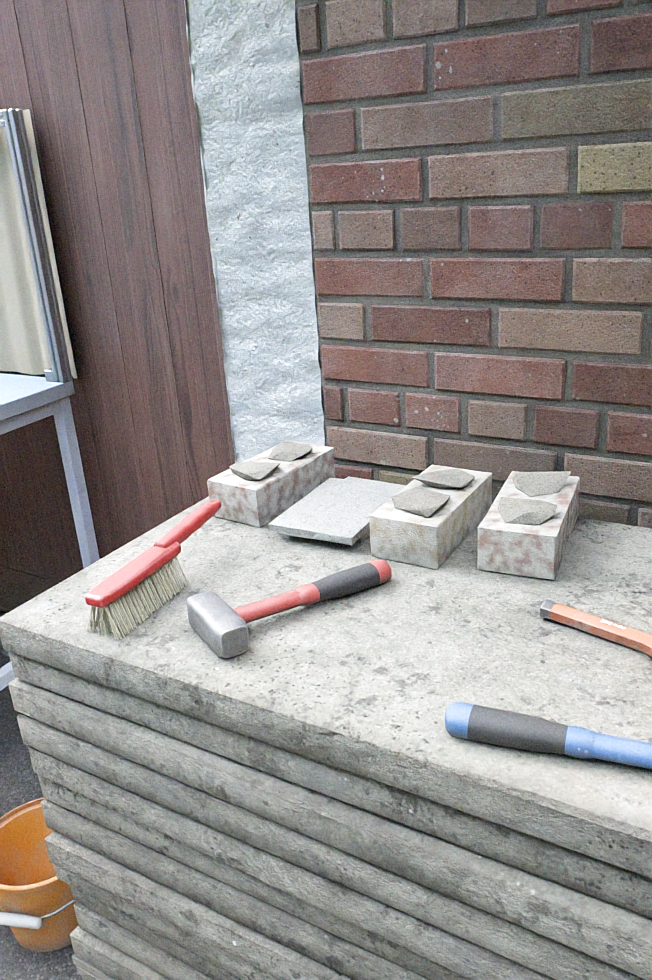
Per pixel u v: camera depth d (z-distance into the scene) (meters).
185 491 1.965
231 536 1.263
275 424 1.579
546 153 1.159
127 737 1.009
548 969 0.774
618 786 0.726
